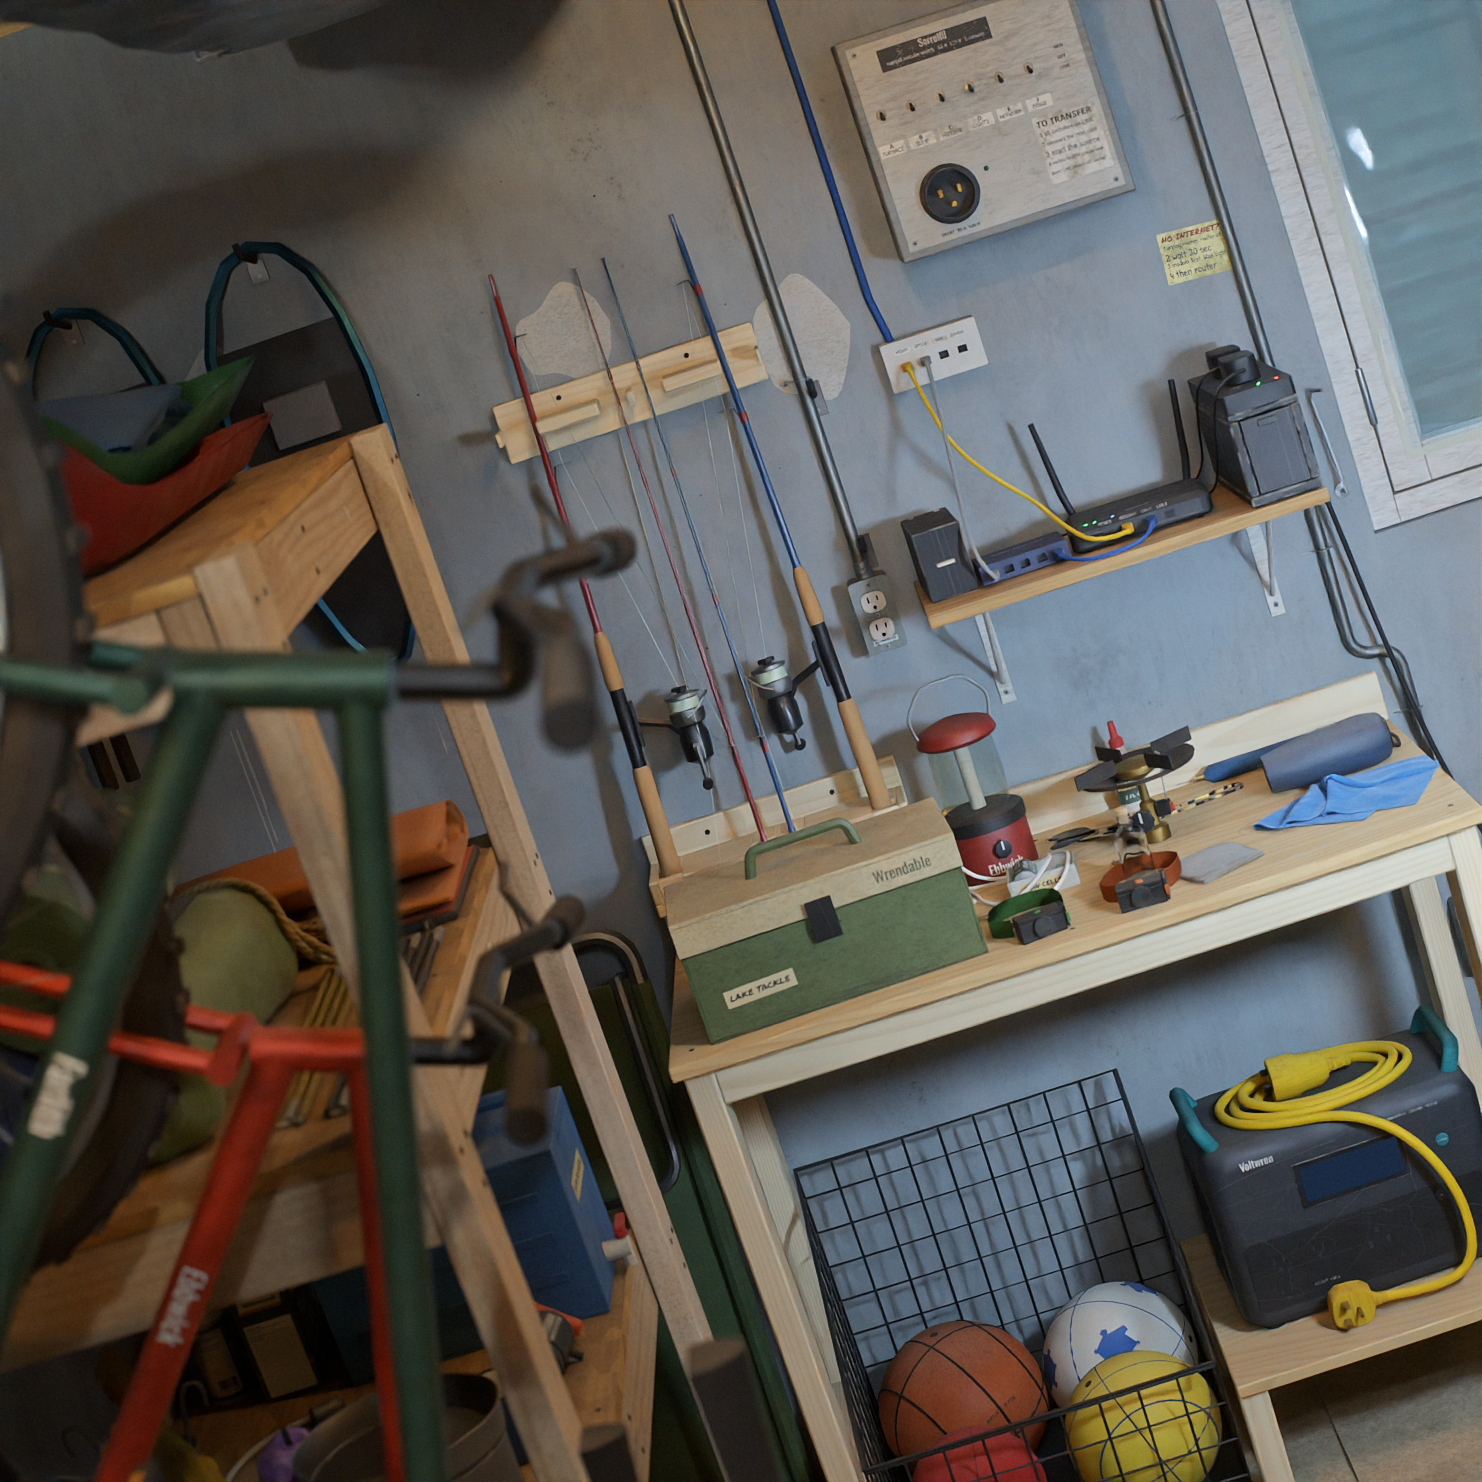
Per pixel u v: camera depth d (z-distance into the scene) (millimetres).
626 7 3835
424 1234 1769
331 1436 2832
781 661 3945
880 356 3935
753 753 4047
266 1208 2471
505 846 3414
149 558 2638
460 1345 3287
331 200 3885
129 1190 2194
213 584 2357
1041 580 3712
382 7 3832
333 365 3884
